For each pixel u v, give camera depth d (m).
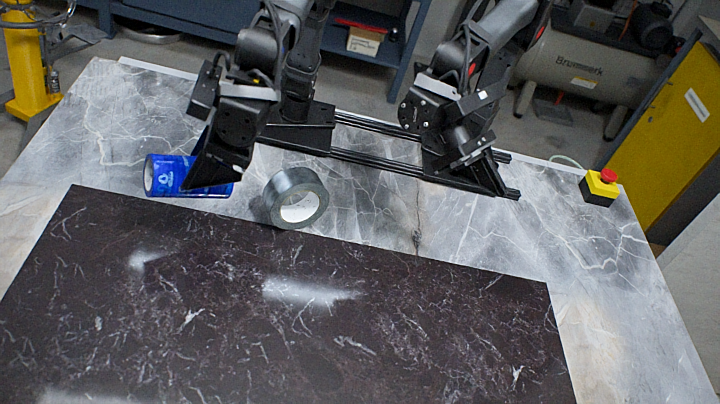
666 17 2.915
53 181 1.030
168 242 1.000
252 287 0.980
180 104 1.279
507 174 1.427
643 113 2.703
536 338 1.070
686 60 2.471
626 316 1.181
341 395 0.883
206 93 0.814
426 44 3.382
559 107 3.407
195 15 2.614
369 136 1.384
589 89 3.078
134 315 0.885
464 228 1.239
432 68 0.920
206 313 0.921
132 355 0.839
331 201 1.188
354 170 1.278
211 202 1.096
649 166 2.560
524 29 1.054
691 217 2.426
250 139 0.786
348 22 2.858
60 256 0.923
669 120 2.494
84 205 1.008
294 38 0.862
